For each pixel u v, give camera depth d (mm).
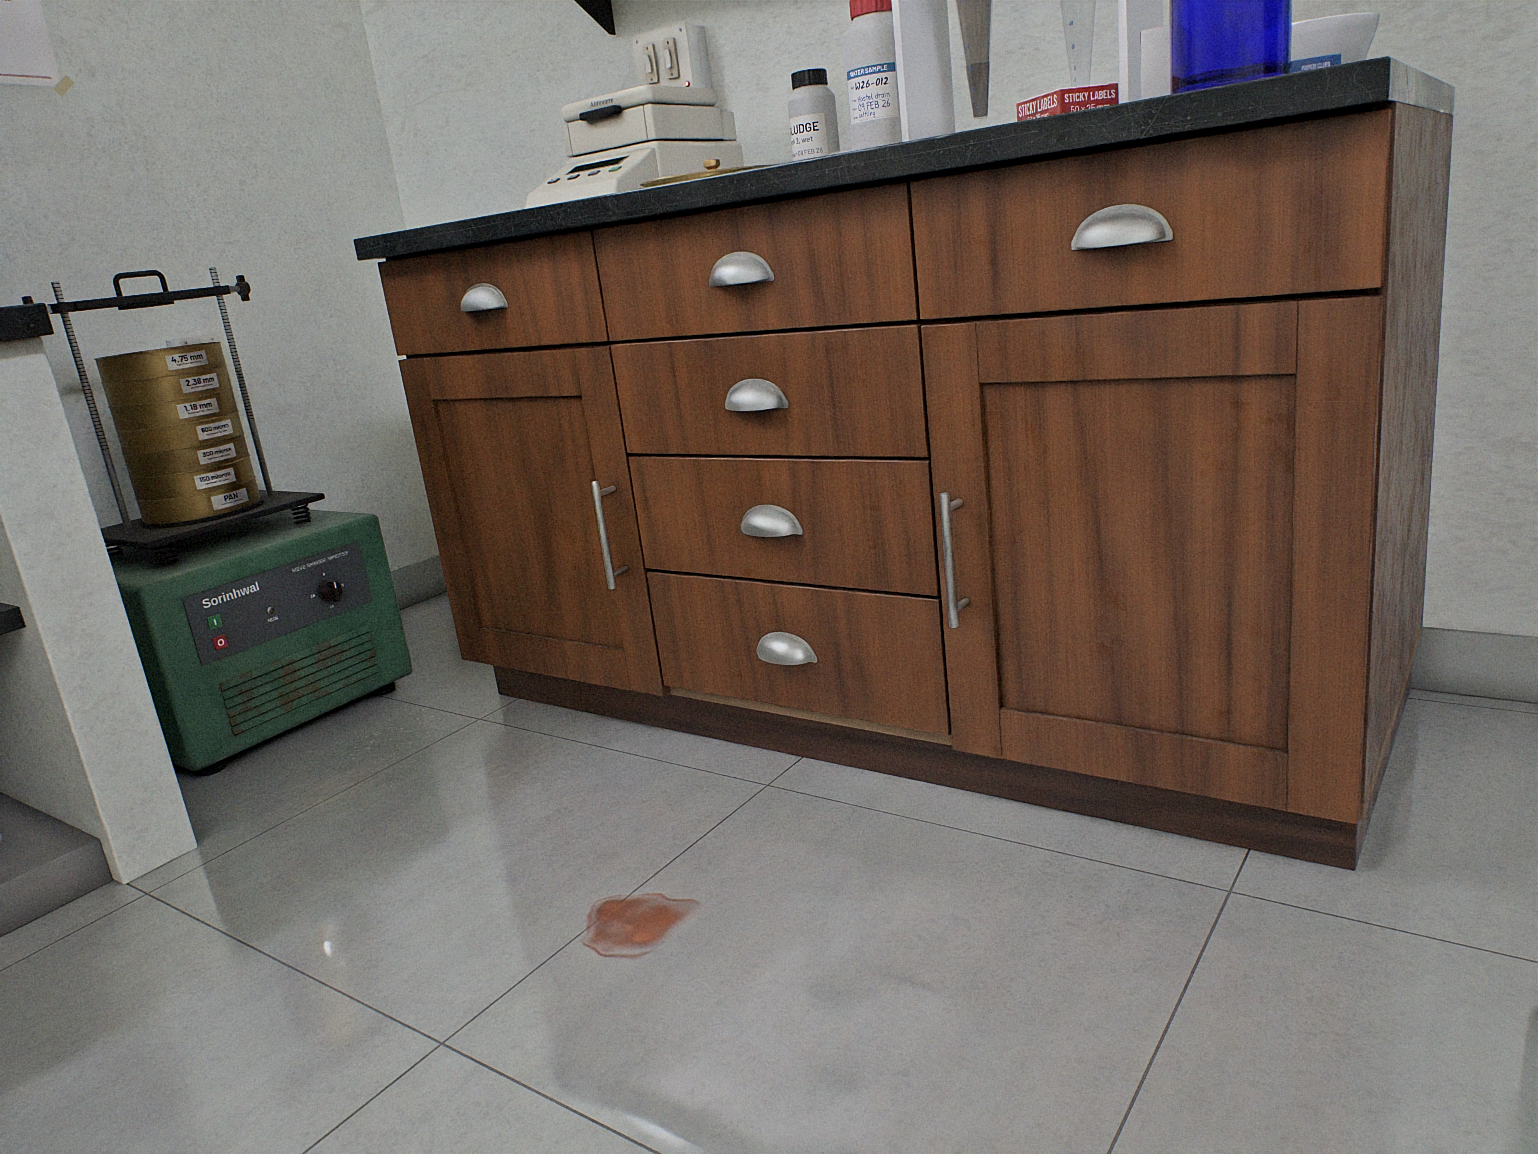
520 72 2302
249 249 2347
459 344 1753
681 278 1457
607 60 2164
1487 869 1214
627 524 1658
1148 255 1108
